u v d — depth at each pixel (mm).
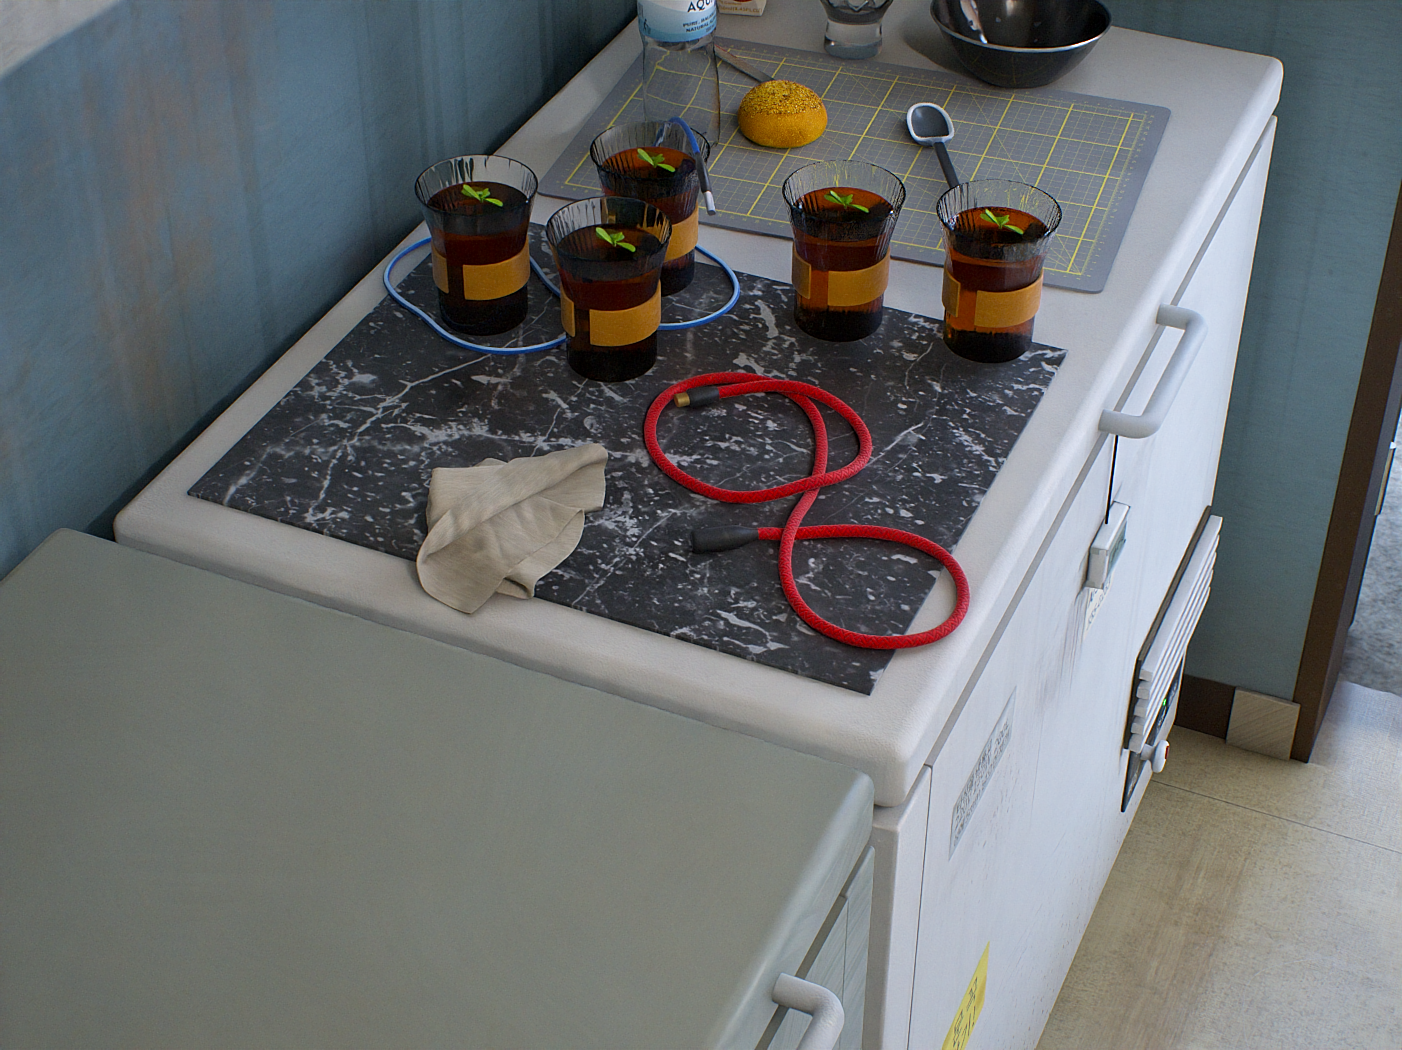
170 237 1640
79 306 1562
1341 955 2369
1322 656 2494
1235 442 2389
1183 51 2061
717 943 1215
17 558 1570
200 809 1289
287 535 1524
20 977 1195
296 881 1247
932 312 1733
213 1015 1176
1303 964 2360
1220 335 2111
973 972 1768
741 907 1234
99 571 1449
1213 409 2192
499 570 1477
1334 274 2237
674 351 1686
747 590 1478
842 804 1295
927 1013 1638
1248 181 2029
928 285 1762
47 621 1411
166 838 1272
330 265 1856
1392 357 2259
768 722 1396
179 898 1238
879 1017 1505
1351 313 2253
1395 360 2260
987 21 2056
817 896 1256
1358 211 2190
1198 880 2449
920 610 1468
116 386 1626
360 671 1378
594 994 1188
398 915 1229
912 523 1532
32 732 1336
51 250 1519
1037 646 1667
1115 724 2127
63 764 1316
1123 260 1791
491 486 1521
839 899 1323
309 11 1732
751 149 1916
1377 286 2226
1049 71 1965
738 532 1502
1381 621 2774
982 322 1648
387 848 1267
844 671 1419
